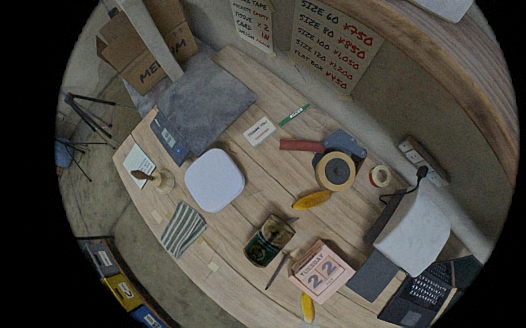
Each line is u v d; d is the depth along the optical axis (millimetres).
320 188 512
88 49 1087
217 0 495
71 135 1366
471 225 359
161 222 449
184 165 515
